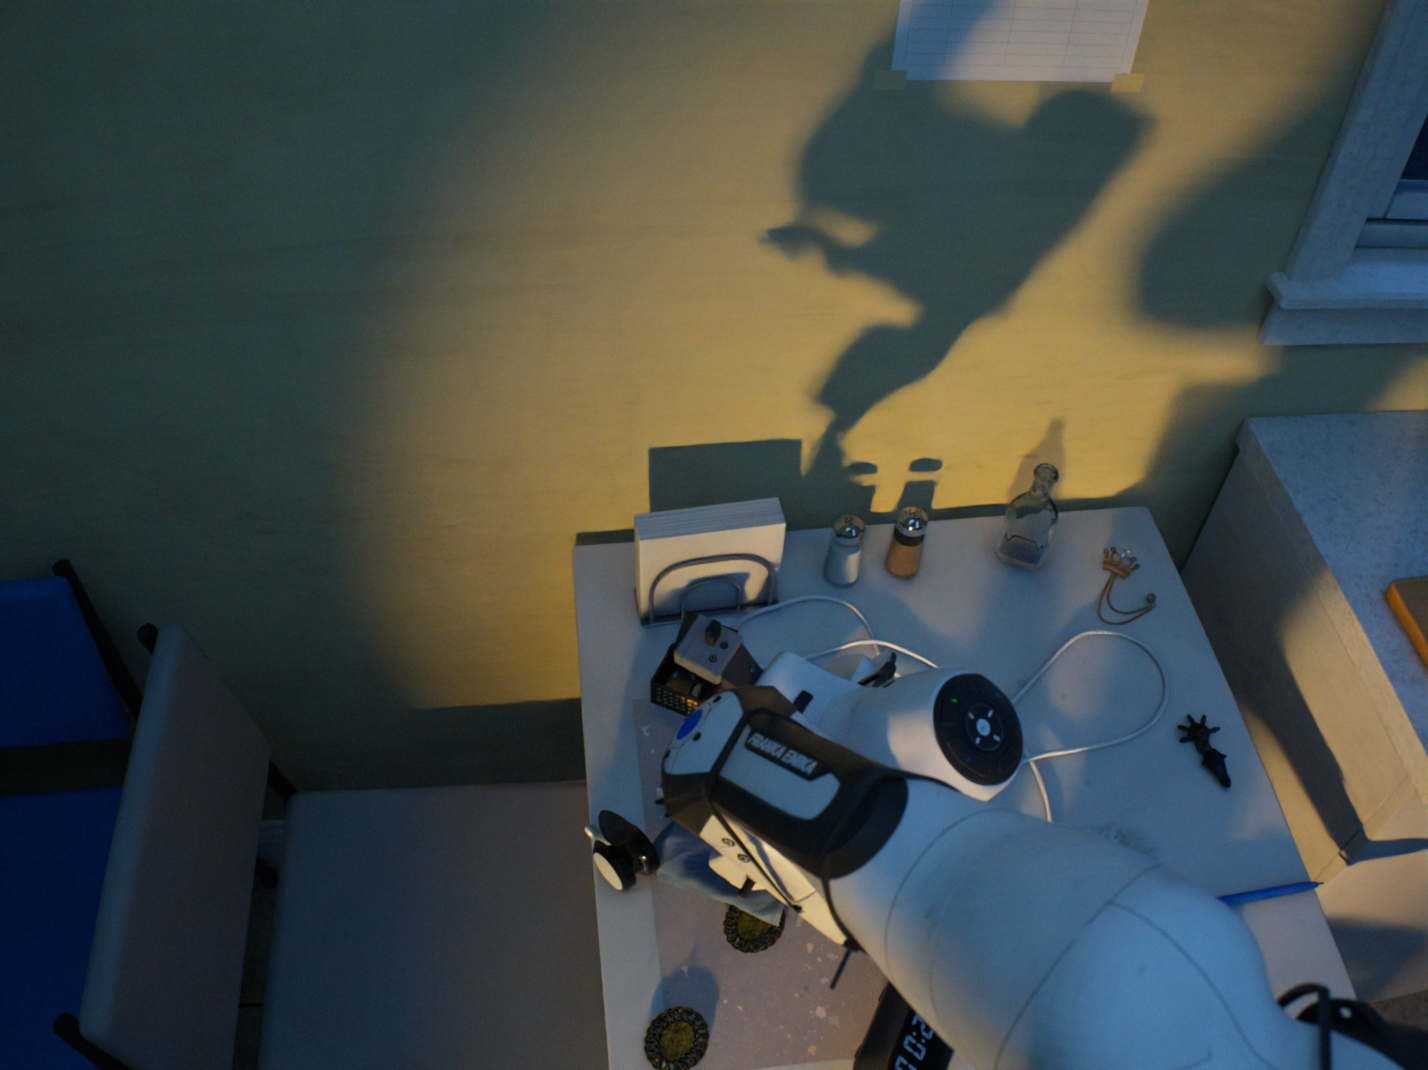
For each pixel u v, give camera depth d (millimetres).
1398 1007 1748
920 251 1129
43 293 1034
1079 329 1225
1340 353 1291
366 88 936
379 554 1358
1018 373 1263
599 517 1356
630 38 934
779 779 612
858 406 1273
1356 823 1174
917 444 1327
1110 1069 387
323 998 1284
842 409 1274
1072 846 465
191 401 1155
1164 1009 385
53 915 1326
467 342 1147
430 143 982
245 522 1292
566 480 1305
